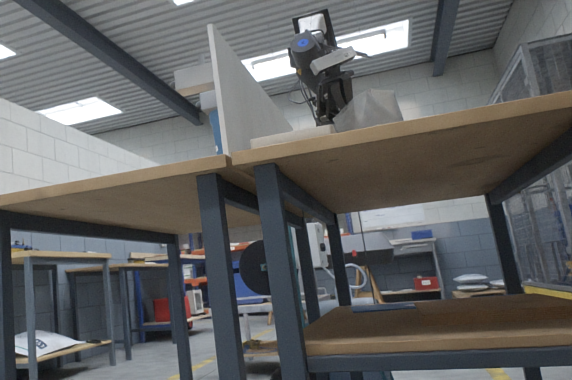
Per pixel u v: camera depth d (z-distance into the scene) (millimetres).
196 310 6793
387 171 1217
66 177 5442
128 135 10916
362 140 922
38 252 3759
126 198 1263
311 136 1012
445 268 8291
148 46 7433
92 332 5384
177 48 7498
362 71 9099
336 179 1262
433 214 8474
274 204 995
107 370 4272
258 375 3459
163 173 1063
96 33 6824
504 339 853
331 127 1001
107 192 1165
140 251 6716
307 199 1396
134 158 7036
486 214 8182
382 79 9102
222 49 1228
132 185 1111
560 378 2610
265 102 1621
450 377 2871
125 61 7565
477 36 7991
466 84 8571
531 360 819
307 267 1996
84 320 5288
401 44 8171
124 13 6485
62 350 4011
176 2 6320
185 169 1046
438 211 8455
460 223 8304
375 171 1203
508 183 1481
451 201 8400
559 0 5425
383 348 921
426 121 886
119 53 7423
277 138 1037
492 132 927
